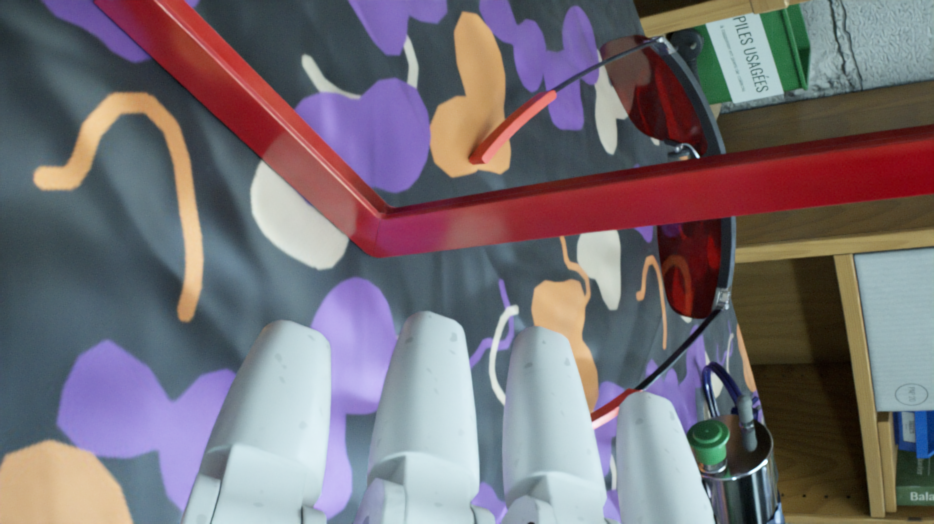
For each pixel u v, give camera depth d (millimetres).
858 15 814
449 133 260
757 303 1139
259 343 91
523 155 301
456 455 89
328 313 206
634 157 400
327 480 200
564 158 331
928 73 816
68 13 147
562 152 330
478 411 261
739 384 540
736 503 369
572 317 325
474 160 266
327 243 208
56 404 140
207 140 177
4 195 134
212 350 174
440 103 257
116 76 157
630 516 104
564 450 99
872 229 654
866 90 868
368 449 214
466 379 102
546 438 100
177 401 164
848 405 1062
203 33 175
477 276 267
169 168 167
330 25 215
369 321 220
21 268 136
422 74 250
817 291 1074
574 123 343
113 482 149
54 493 137
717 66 801
